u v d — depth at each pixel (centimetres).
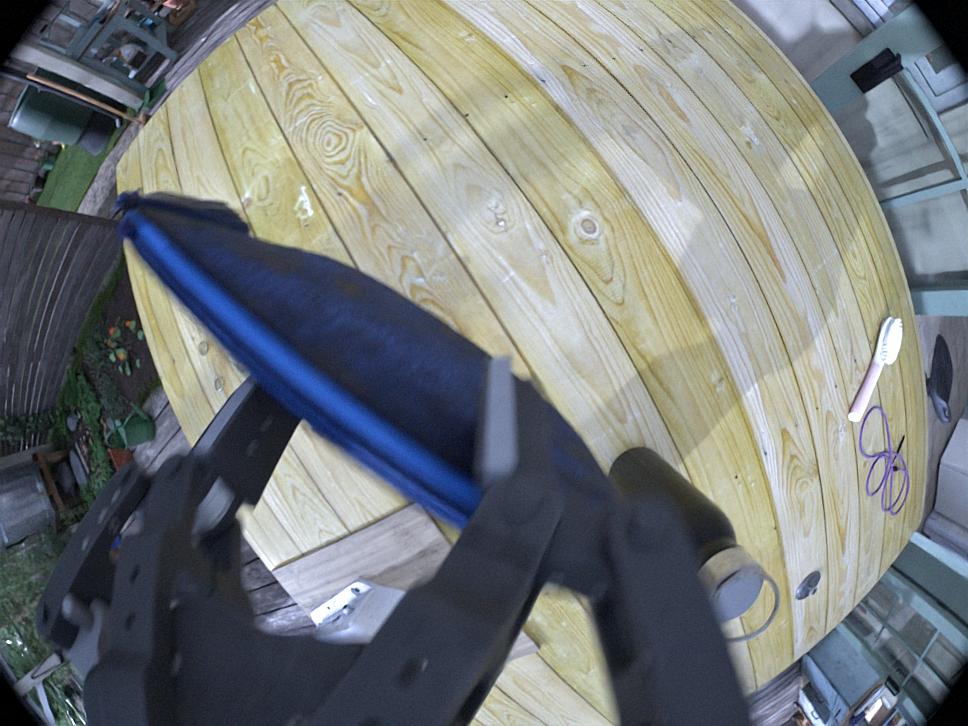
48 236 72.2
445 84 38.1
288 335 8.2
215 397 44.9
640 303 39.2
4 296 56.9
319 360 8.2
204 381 44.9
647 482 31.6
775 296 37.3
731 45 32.6
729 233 37.2
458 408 10.1
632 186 37.8
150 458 152.0
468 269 40.4
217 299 7.6
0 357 68.9
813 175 34.2
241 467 7.4
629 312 39.4
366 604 40.2
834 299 36.1
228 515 6.8
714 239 37.5
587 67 36.2
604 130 37.3
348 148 39.9
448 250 40.4
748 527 40.5
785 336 37.7
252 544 47.1
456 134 38.8
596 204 38.5
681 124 36.1
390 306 14.8
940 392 63.9
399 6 36.7
